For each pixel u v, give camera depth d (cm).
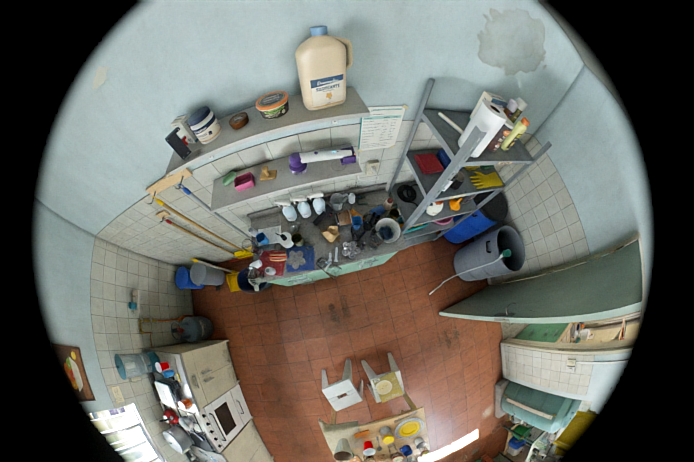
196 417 72.6
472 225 161.4
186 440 50.6
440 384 155.1
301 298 192.6
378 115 71.5
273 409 146.4
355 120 73.0
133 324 83.6
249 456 83.8
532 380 92.3
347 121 72.7
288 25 28.5
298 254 115.3
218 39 24.3
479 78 50.1
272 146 75.0
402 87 58.4
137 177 52.4
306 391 157.3
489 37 27.4
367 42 38.6
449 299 189.5
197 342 154.0
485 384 146.9
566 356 57.3
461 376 156.0
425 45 38.8
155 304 122.4
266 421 139.0
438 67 48.0
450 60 43.9
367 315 186.6
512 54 30.6
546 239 100.6
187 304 175.4
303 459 117.2
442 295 191.4
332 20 29.6
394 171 118.4
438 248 210.0
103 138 22.7
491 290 164.6
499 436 100.1
